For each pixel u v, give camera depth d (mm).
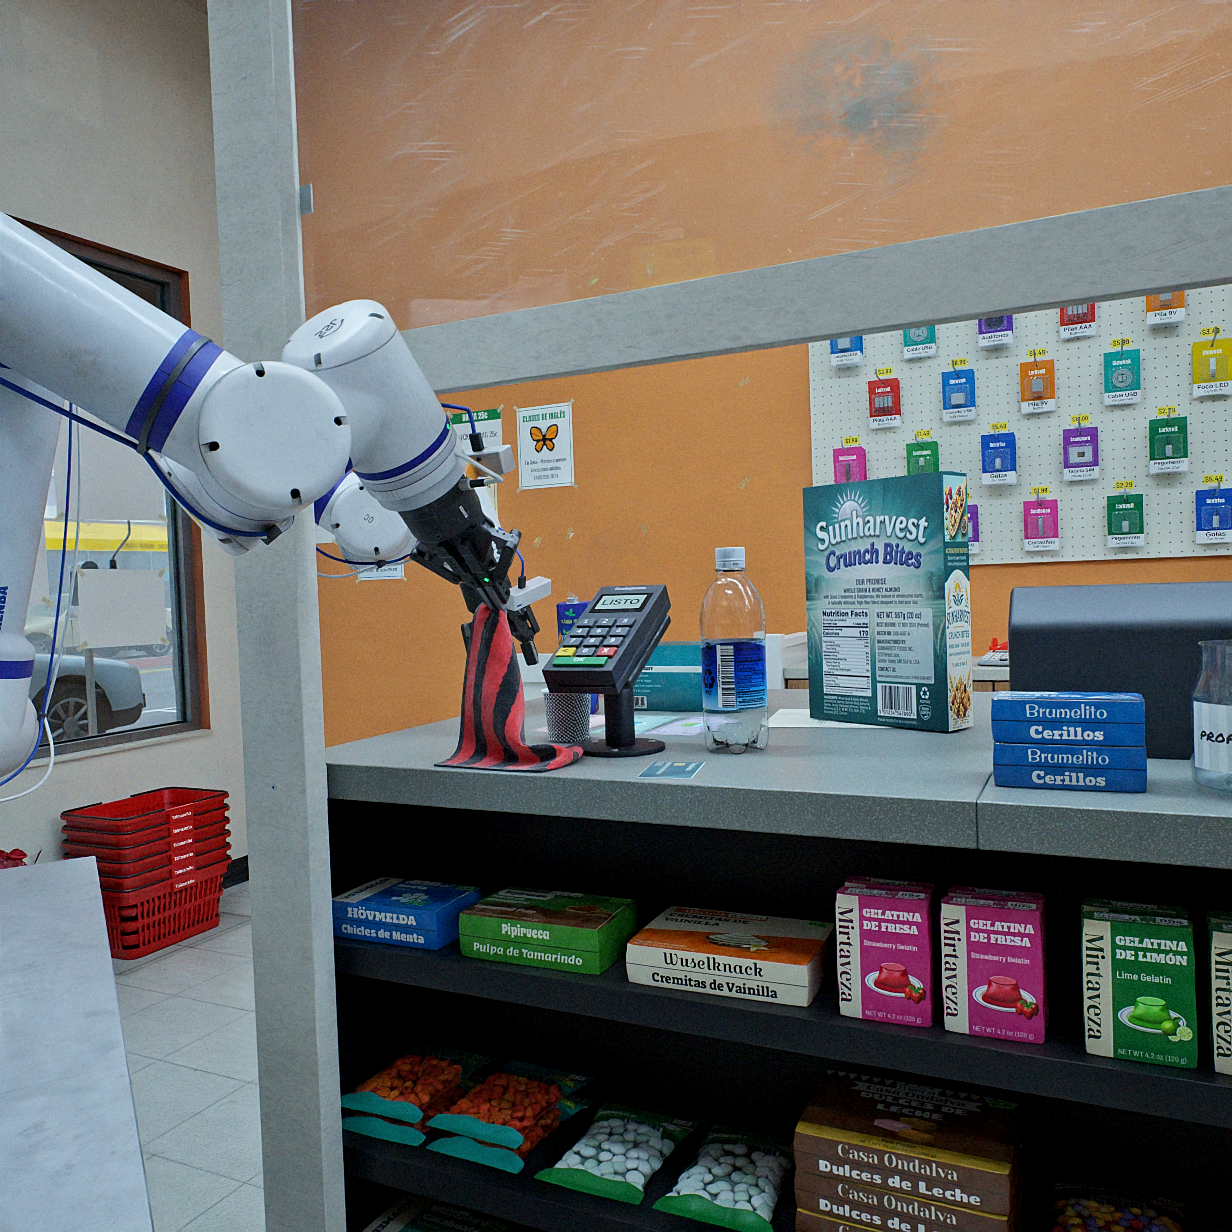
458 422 3615
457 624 3655
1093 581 2739
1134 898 971
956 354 2856
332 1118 1100
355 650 3866
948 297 775
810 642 1304
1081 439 2696
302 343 851
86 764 3463
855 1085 1018
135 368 664
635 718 1383
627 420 3326
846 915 906
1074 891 994
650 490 3300
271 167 1060
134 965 3182
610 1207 1018
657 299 880
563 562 3453
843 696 1268
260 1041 1119
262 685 1096
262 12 1056
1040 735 854
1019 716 860
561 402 3431
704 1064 1175
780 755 1060
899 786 886
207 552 3945
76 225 3472
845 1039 884
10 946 1138
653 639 1116
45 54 3383
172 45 3847
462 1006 1322
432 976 1078
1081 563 2751
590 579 3411
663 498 3282
